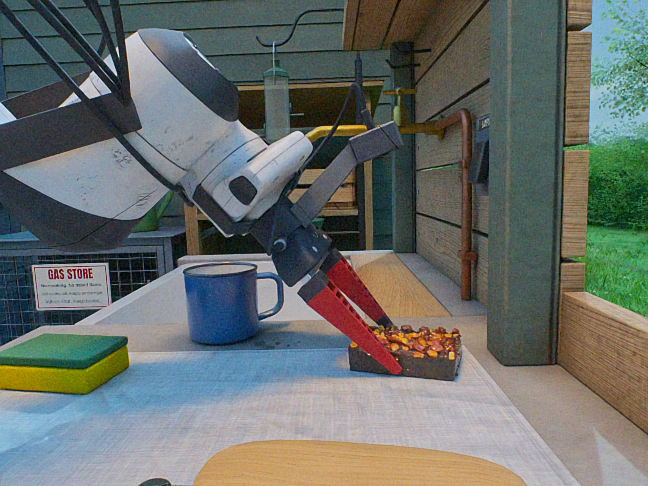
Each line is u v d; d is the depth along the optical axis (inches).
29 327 89.88
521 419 13.23
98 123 11.86
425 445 12.10
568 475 10.63
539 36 15.67
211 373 17.28
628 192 488.90
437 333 17.98
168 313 37.67
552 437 12.34
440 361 15.93
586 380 15.21
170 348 20.30
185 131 12.82
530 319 16.89
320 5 81.55
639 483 10.31
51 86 13.91
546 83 15.86
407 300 27.29
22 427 13.61
